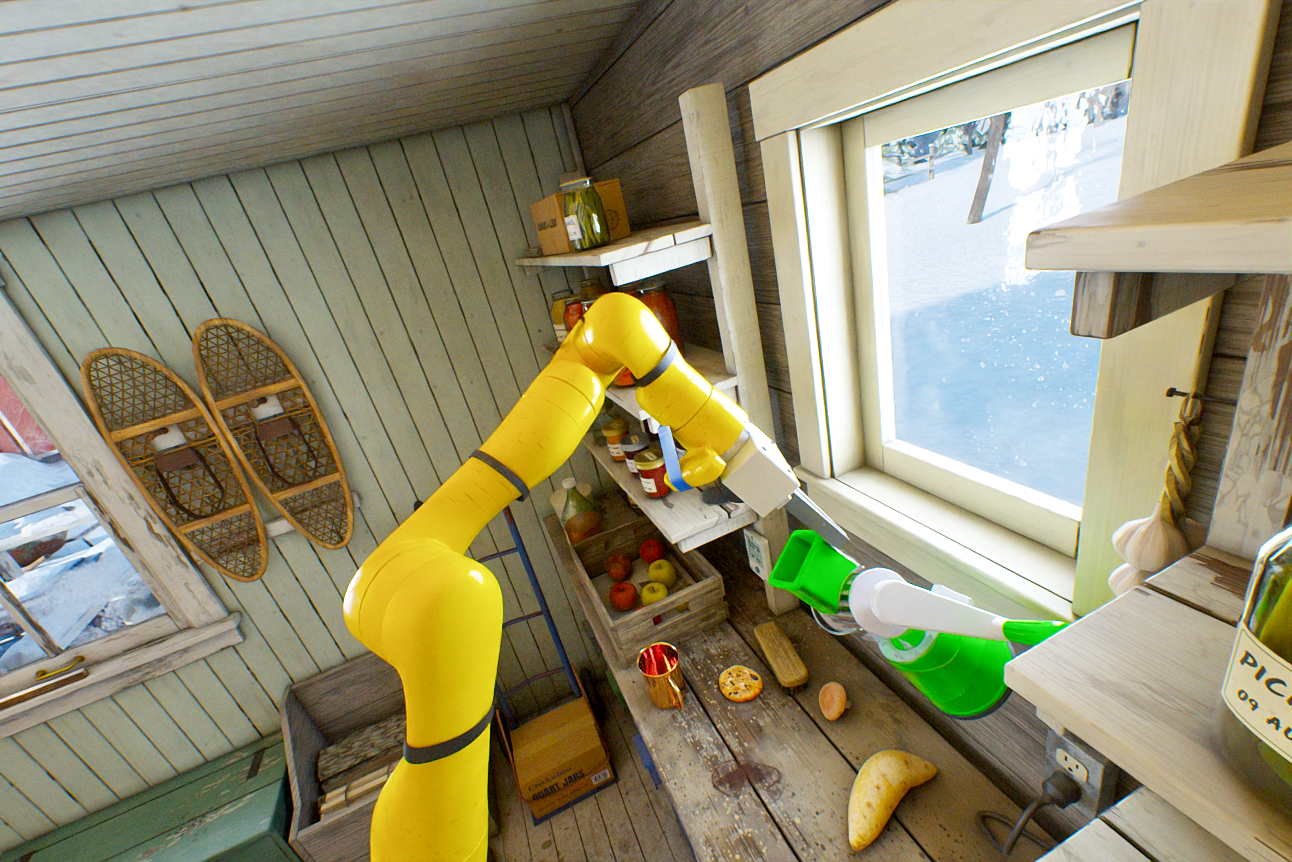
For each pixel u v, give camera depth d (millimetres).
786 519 1148
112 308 1371
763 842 824
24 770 1628
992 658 602
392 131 1396
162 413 1449
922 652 607
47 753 1636
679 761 975
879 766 823
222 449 1551
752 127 850
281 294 1487
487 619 394
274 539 1674
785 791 884
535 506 1947
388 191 1500
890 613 569
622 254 857
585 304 1322
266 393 1514
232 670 1752
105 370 1405
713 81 905
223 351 1481
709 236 910
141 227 1344
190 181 1346
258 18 728
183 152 1132
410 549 409
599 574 1526
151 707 1700
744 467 541
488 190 1585
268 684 1808
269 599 1724
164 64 775
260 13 718
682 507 1148
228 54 796
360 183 1472
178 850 1532
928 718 977
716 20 843
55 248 1301
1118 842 469
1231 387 425
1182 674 318
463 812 406
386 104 1185
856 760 901
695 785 929
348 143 1395
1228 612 346
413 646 356
